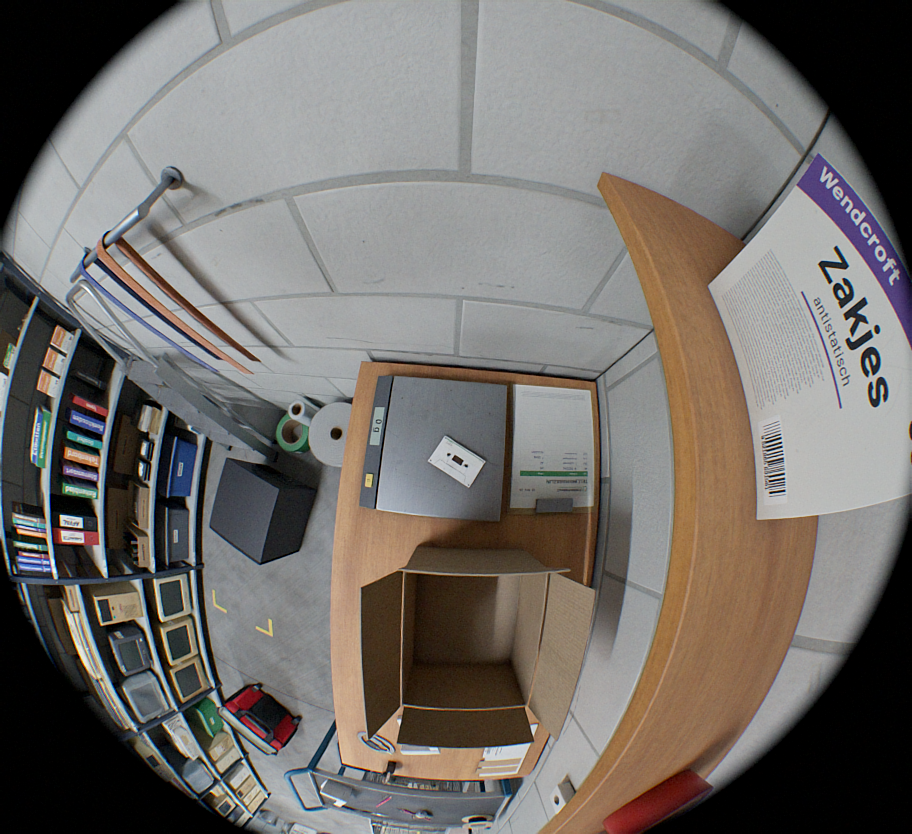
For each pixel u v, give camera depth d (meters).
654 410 0.435
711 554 0.083
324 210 0.282
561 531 0.556
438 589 0.514
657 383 0.431
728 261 0.154
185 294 0.419
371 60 0.107
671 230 0.157
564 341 0.545
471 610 0.496
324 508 1.379
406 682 0.342
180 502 1.217
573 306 0.433
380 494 0.545
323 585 1.232
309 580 1.237
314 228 0.310
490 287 0.419
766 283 0.081
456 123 0.178
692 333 0.123
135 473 0.858
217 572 1.189
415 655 0.455
